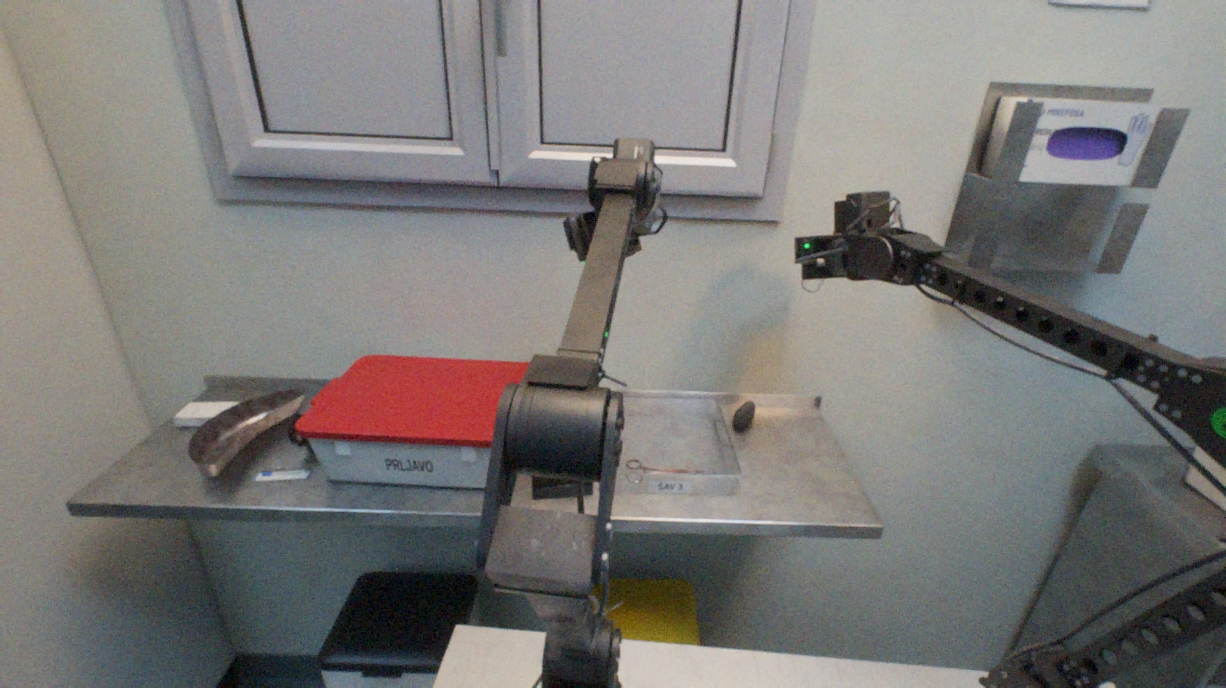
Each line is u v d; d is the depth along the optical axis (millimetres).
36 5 940
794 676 831
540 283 1149
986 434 1308
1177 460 1238
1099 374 551
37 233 1020
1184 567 546
